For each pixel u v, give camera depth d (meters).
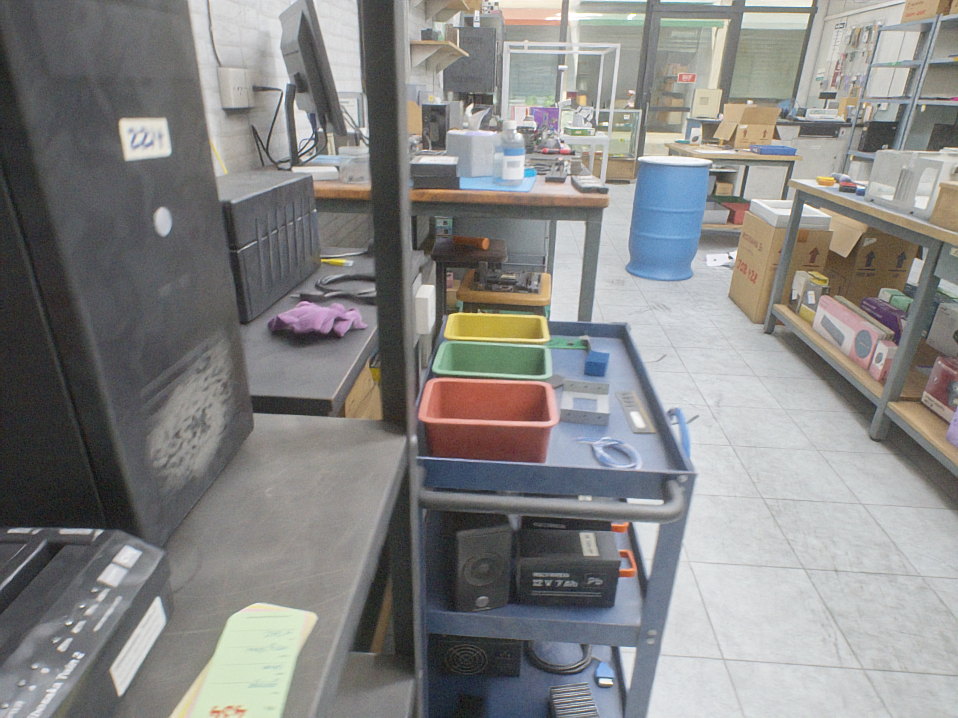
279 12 1.682
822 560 1.605
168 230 0.419
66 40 0.319
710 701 1.225
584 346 1.177
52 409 0.371
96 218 0.349
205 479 0.491
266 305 0.913
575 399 0.980
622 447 0.851
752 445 2.126
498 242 2.396
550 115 6.359
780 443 2.143
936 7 5.060
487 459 0.791
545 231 3.028
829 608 1.455
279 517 0.481
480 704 1.029
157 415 0.418
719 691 1.246
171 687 0.344
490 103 7.305
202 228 0.468
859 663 1.315
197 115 0.453
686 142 5.165
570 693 1.039
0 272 0.336
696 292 3.759
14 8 0.287
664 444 0.860
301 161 1.587
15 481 0.397
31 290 0.339
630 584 0.965
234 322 0.529
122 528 0.406
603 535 0.932
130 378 0.387
